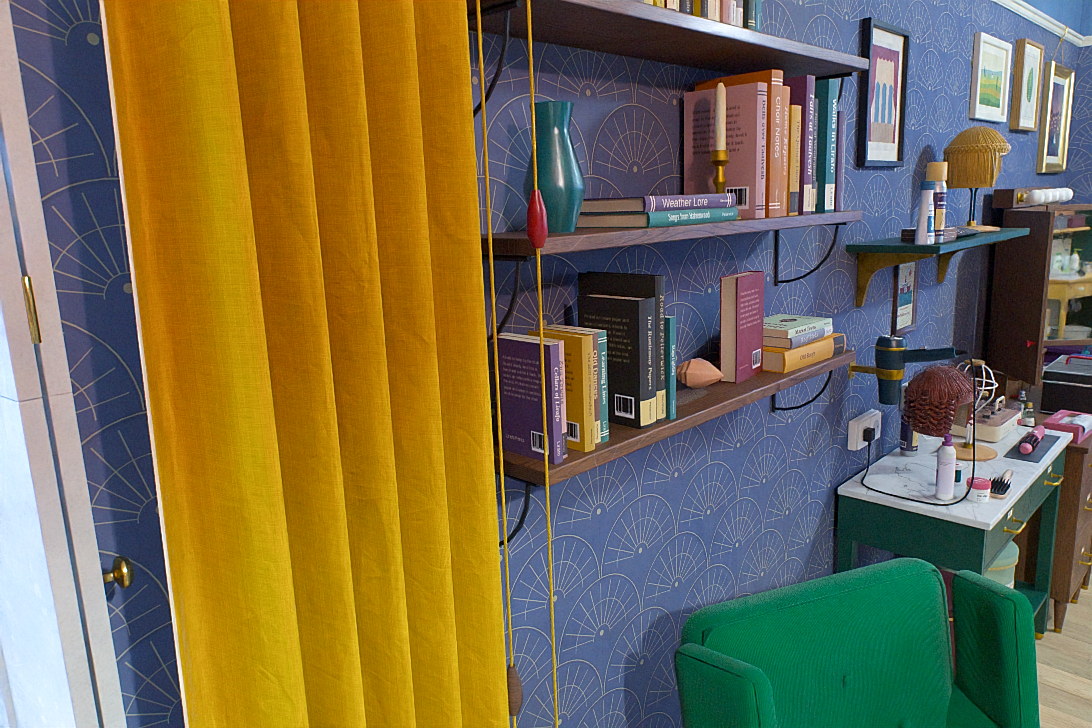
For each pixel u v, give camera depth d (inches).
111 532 34.65
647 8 44.73
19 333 26.73
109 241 33.28
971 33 109.35
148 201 26.84
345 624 30.03
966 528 81.89
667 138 61.00
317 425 28.61
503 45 40.26
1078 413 114.53
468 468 35.26
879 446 101.51
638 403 49.96
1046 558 110.08
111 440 34.22
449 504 36.25
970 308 123.50
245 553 27.84
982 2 111.25
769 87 57.25
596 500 59.63
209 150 24.95
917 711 62.16
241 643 28.89
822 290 84.06
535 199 37.50
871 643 60.39
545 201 44.96
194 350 27.12
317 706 31.84
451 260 33.38
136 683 36.17
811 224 62.62
